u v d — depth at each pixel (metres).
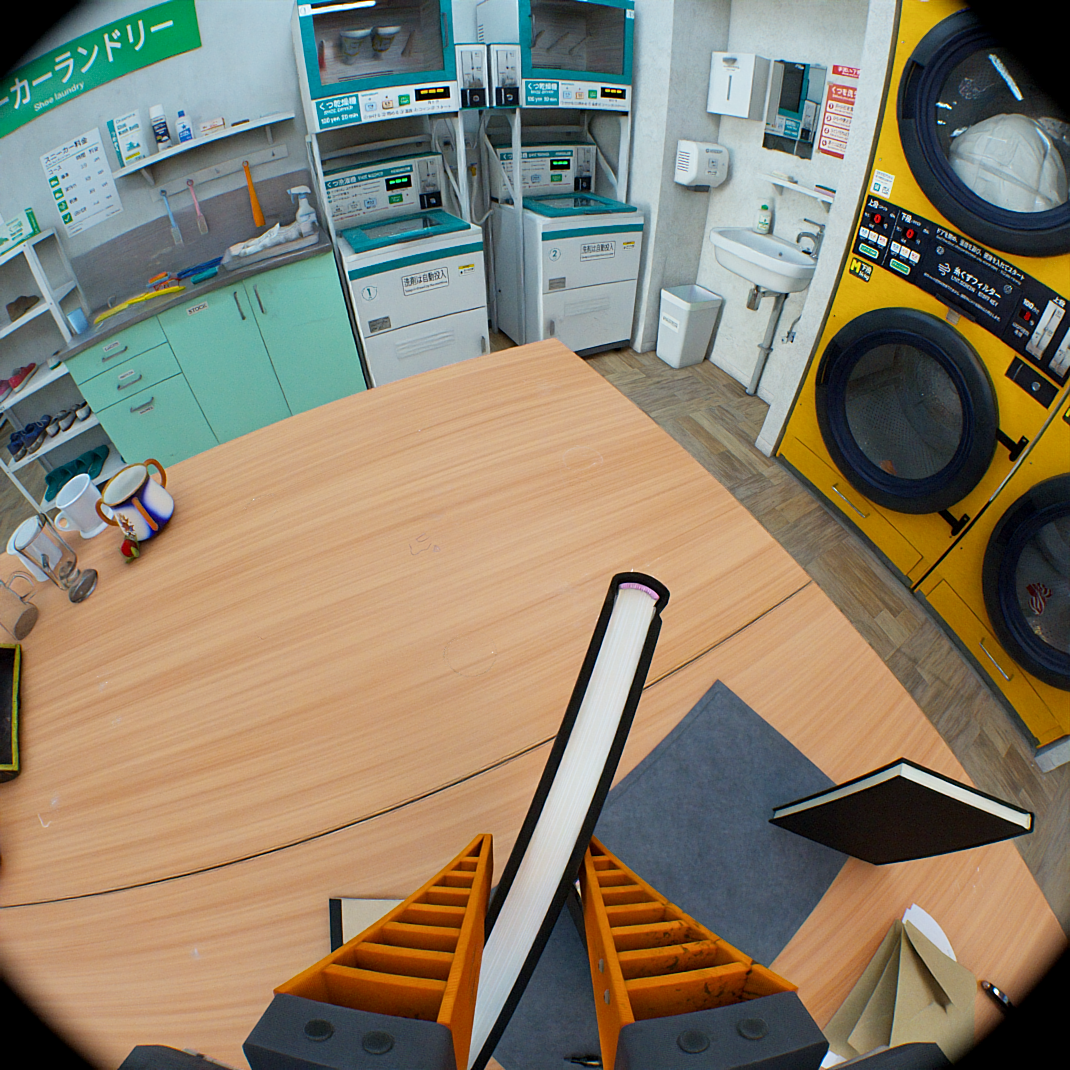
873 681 0.472
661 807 0.406
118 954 0.261
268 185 1.580
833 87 1.043
